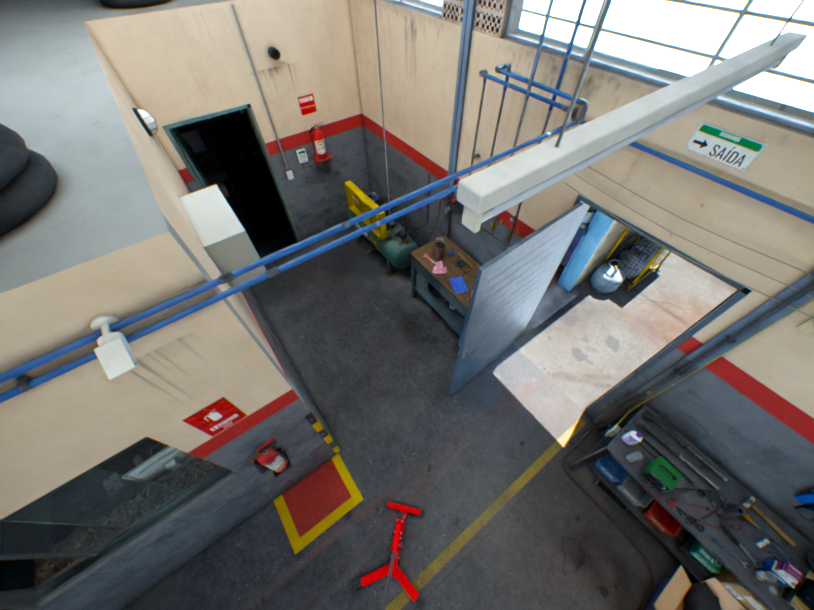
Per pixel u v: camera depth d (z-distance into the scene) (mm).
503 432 3395
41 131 1387
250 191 6101
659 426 2626
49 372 1009
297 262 1305
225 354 1455
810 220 1443
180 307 1168
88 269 917
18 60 1961
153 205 1059
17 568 2750
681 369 2300
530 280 2740
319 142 4092
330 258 4992
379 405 3581
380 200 4195
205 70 3119
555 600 2599
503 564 2739
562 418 3478
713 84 692
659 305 4389
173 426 1558
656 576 2683
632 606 2574
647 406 2743
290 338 4119
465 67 2605
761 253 1651
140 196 1091
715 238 1819
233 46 3128
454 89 2844
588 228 3851
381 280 4707
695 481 2398
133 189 1116
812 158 1400
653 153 1805
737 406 2164
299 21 3308
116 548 2017
